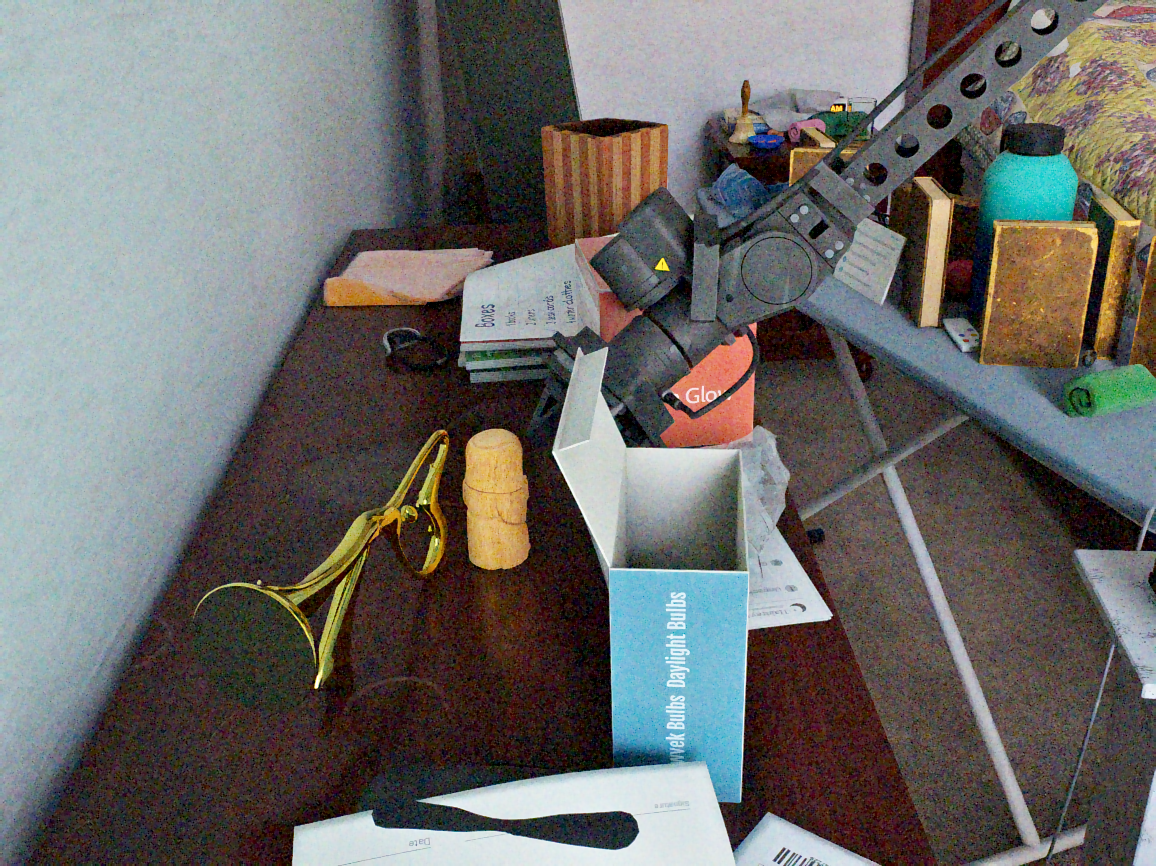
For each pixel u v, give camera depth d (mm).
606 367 846
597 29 3396
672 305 858
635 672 613
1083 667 2140
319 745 699
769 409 3179
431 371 1211
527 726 708
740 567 662
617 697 621
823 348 3264
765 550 876
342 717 721
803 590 827
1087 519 2413
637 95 3481
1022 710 2038
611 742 693
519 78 2125
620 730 631
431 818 592
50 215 736
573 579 852
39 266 718
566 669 757
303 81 1511
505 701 730
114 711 733
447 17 2085
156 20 951
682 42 3419
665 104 3494
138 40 908
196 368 1018
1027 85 2970
